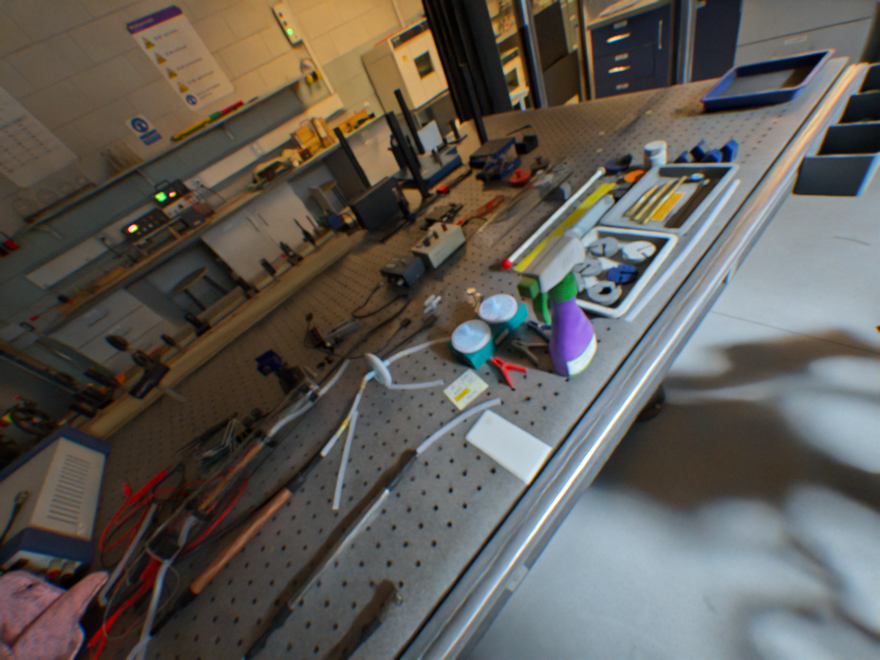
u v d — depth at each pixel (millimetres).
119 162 2580
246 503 492
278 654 338
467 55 1564
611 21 1970
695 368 1246
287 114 3155
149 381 709
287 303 933
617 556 965
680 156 614
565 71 2642
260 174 2801
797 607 775
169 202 2605
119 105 2483
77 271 2633
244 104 2934
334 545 383
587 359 415
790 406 1049
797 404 1045
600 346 440
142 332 2453
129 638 415
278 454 536
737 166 549
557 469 367
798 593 788
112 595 475
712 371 1215
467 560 332
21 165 2293
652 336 434
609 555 974
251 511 472
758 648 757
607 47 2099
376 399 535
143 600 441
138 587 450
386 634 314
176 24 2525
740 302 1357
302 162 2814
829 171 540
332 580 368
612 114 954
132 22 2389
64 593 463
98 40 2322
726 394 1145
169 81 2602
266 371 582
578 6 2475
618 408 387
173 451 657
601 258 552
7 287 2435
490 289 618
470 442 418
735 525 912
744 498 943
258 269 2798
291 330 814
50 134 2327
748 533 892
